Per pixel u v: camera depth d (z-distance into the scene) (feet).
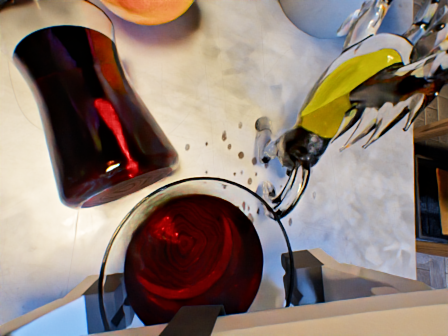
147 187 0.503
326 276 0.241
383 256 0.631
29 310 0.414
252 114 0.602
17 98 0.468
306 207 0.596
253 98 0.612
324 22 0.642
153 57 0.559
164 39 0.575
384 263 0.628
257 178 0.574
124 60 0.539
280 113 0.625
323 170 0.629
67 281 0.436
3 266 0.416
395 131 0.725
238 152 0.573
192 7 0.612
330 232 0.601
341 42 0.732
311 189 0.609
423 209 4.391
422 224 4.319
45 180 0.455
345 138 0.669
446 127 3.234
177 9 0.465
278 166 0.595
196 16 0.611
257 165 0.580
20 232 0.430
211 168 0.548
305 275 0.246
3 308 0.406
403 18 0.831
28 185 0.446
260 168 0.581
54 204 0.452
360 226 0.629
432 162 4.028
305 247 0.575
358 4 0.572
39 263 0.429
